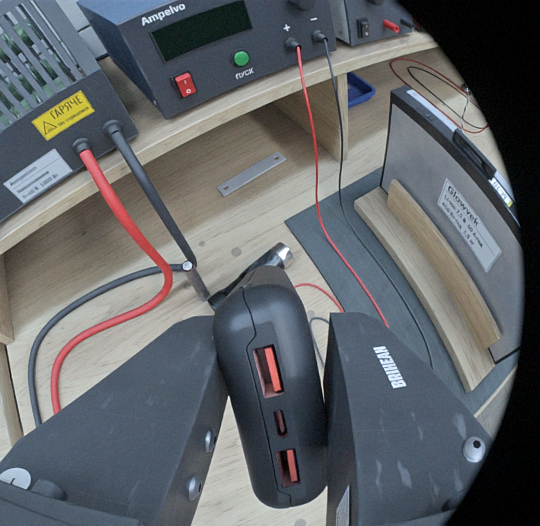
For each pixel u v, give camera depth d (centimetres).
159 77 27.6
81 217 60.9
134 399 7.4
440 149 22.2
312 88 39.1
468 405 24.4
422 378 5.5
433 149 23.4
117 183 61.0
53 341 52.3
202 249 48.7
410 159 28.5
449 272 28.2
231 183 51.0
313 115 44.0
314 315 38.8
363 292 36.6
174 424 6.5
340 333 7.9
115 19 23.2
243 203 49.1
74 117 28.6
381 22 23.9
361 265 38.0
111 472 5.6
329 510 5.4
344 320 8.4
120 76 41.0
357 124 46.4
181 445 5.9
